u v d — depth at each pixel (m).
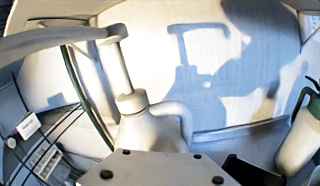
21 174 0.357
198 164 0.060
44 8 0.074
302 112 0.103
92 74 0.333
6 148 0.165
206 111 0.338
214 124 0.359
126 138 0.147
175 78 0.301
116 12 0.222
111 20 0.235
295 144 0.109
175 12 0.208
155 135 0.145
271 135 0.270
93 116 0.391
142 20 0.230
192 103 0.332
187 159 0.068
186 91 0.315
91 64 0.314
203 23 0.210
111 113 0.408
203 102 0.323
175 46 0.256
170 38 0.247
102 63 0.308
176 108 0.149
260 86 0.254
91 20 0.235
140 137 0.143
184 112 0.151
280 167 0.148
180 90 0.317
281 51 0.171
